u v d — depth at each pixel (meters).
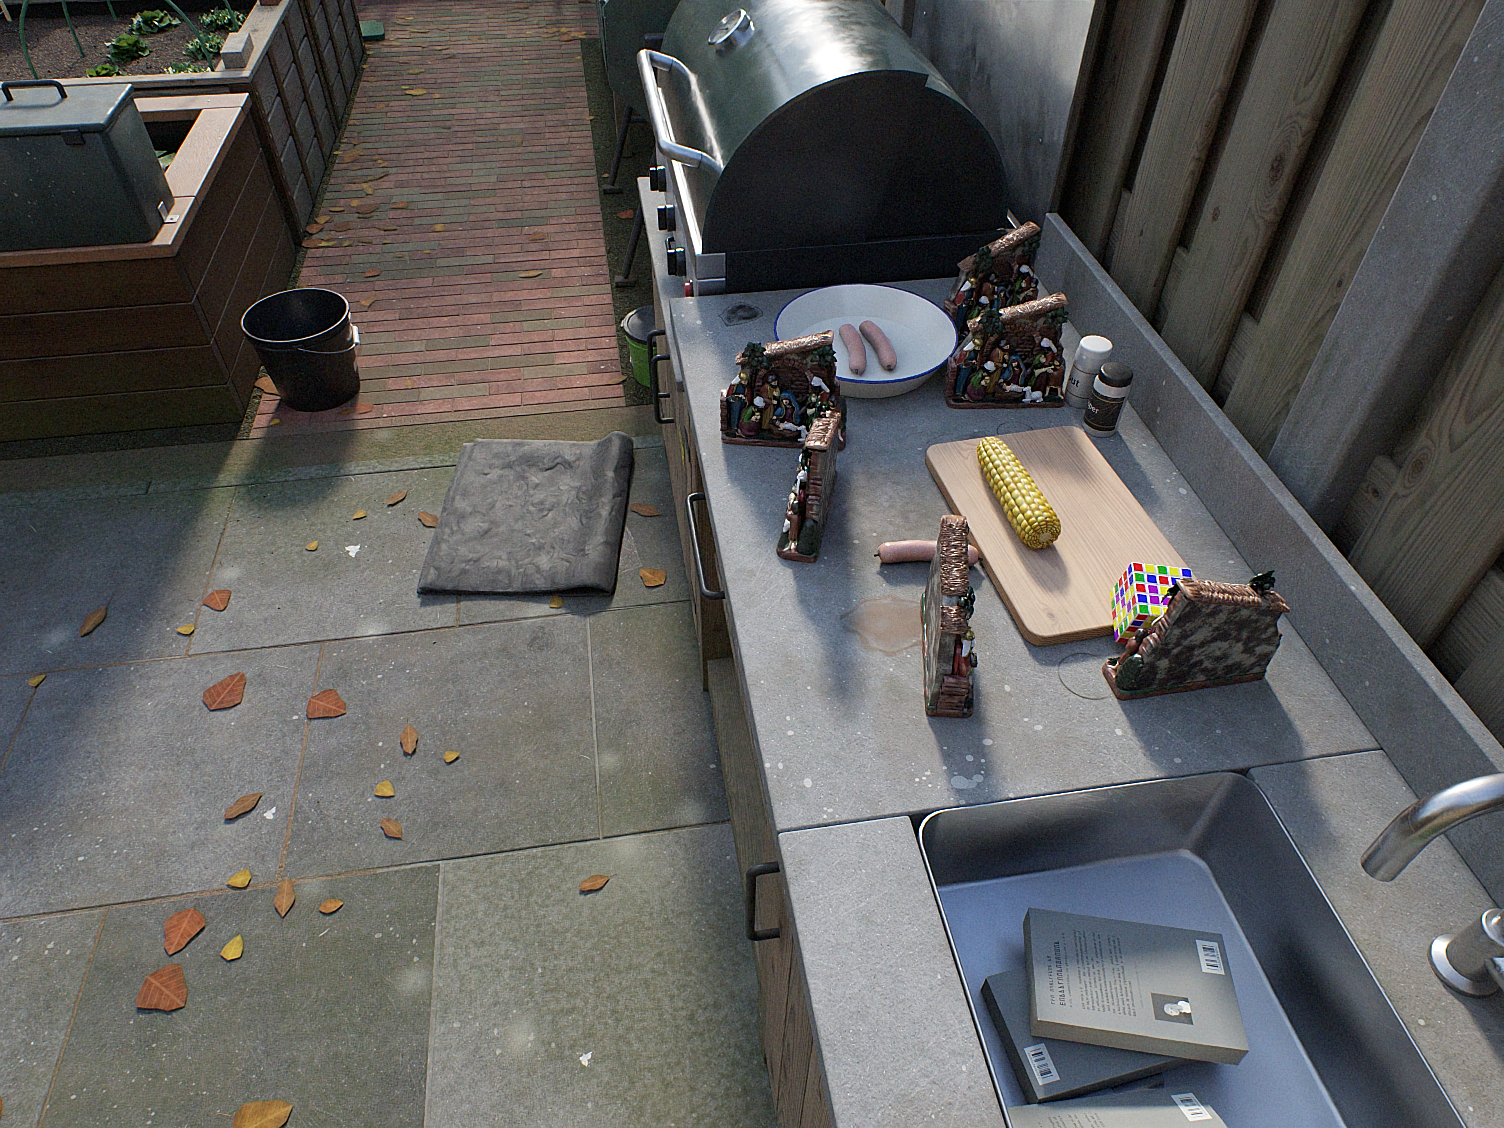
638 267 3.522
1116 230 1.557
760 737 0.990
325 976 1.739
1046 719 1.008
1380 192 1.010
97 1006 1.700
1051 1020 0.872
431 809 1.975
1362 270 1.010
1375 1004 0.824
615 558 2.444
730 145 1.475
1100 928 0.940
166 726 2.113
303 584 2.410
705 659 2.112
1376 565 1.068
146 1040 1.662
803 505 1.140
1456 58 0.906
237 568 2.447
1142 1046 0.877
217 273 2.793
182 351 2.687
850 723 1.002
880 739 0.989
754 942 1.684
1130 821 1.002
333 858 1.899
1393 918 0.860
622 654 2.261
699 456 1.328
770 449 1.315
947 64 1.948
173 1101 1.596
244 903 1.833
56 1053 1.646
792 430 1.304
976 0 1.777
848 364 1.449
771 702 1.020
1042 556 1.149
